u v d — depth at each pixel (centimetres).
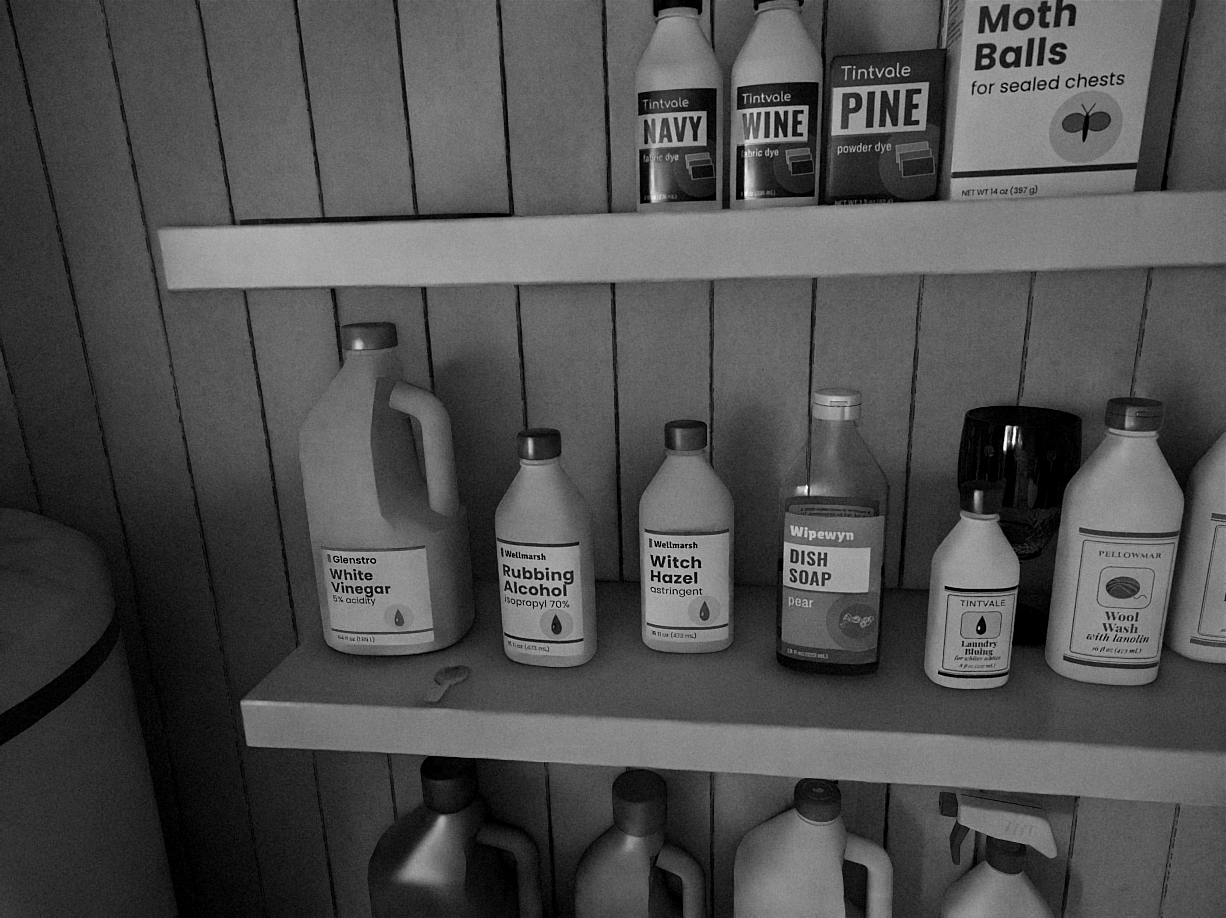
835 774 55.6
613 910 76.5
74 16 72.6
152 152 74.9
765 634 68.1
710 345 73.0
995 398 70.8
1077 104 51.4
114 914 62.9
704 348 73.0
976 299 68.9
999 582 56.7
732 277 47.8
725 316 72.0
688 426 61.5
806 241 46.6
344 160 72.8
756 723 55.7
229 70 72.0
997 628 57.6
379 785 90.8
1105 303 67.6
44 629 56.0
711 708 57.6
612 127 69.0
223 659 89.2
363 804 91.8
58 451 84.7
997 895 73.7
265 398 80.0
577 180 70.6
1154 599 57.0
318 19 69.9
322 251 50.6
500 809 89.5
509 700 59.4
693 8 54.5
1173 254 44.4
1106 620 57.8
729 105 67.4
